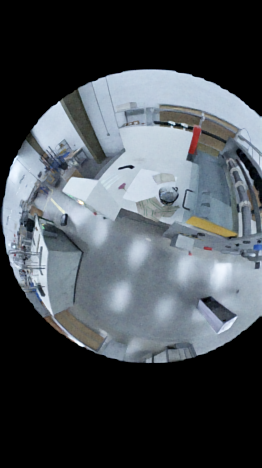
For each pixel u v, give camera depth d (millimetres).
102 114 915
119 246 1556
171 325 789
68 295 784
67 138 1505
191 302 1034
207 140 1120
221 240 506
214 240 574
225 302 816
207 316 530
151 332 697
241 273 1047
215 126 701
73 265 1154
